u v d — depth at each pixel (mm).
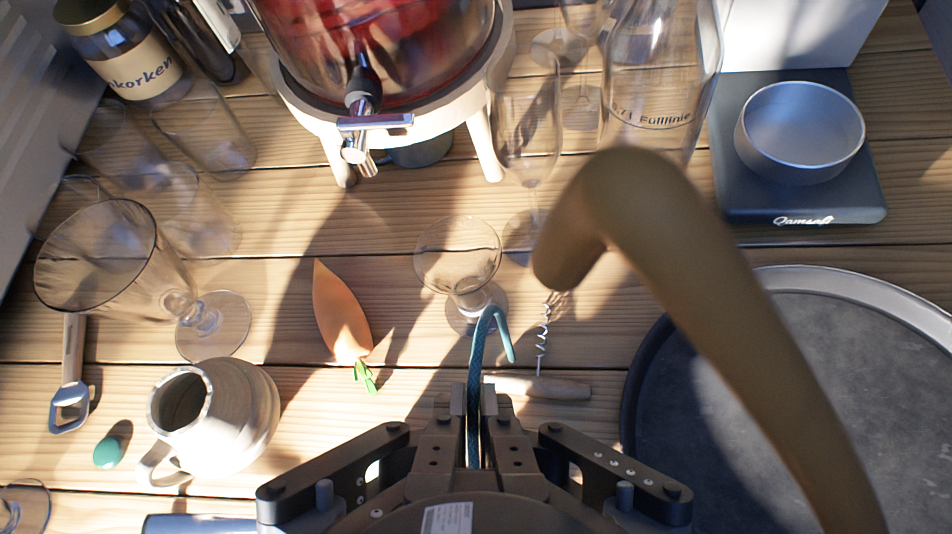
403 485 161
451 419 203
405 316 519
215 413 400
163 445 400
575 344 483
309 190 607
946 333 430
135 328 557
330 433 478
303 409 492
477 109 464
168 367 531
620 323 486
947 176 505
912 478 397
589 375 469
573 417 455
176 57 678
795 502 400
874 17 488
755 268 465
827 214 476
